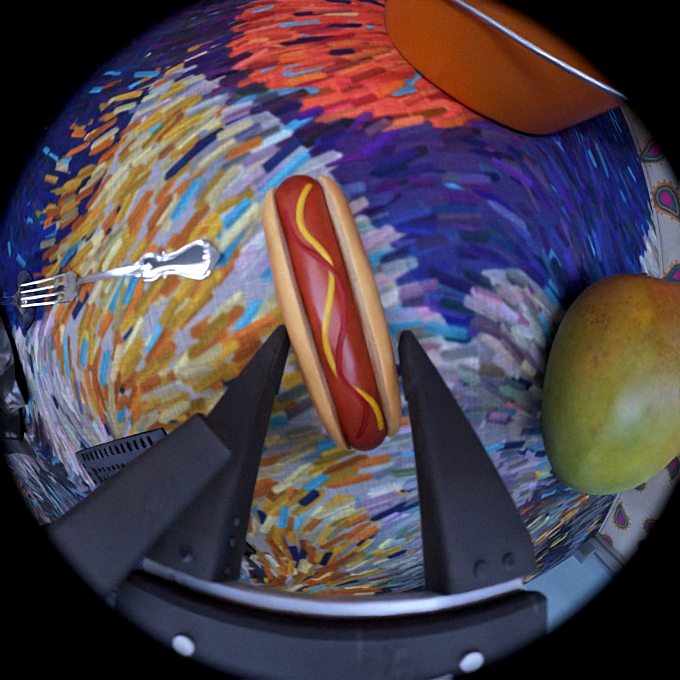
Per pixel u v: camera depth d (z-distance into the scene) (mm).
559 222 138
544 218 137
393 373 117
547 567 224
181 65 101
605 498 205
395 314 141
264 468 151
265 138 120
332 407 118
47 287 112
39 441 138
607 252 144
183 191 121
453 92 111
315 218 101
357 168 127
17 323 118
